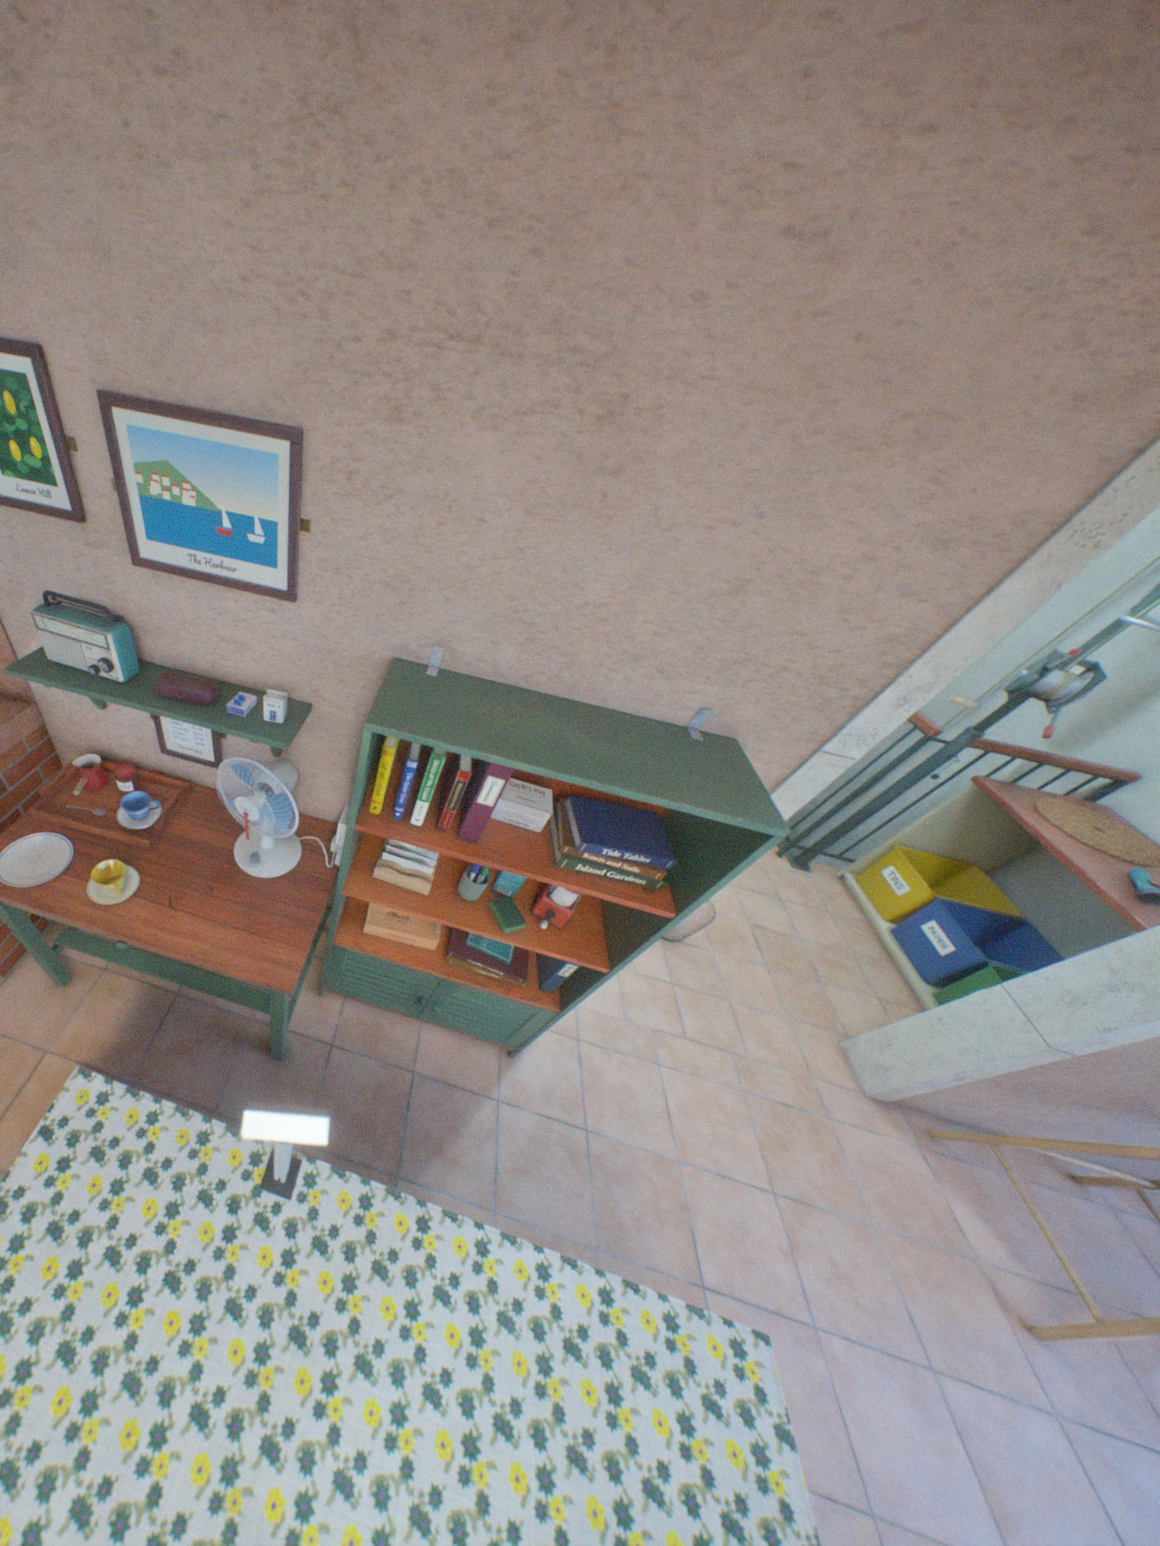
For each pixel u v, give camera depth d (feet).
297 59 1.951
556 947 4.187
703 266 2.035
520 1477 2.078
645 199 1.959
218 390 2.793
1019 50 1.572
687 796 2.820
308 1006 6.025
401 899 4.355
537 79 1.839
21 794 5.293
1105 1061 4.574
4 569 4.064
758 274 2.011
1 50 2.140
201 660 4.169
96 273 2.579
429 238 2.184
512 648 3.371
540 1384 2.275
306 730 4.397
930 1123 5.909
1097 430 2.054
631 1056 6.060
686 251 2.020
